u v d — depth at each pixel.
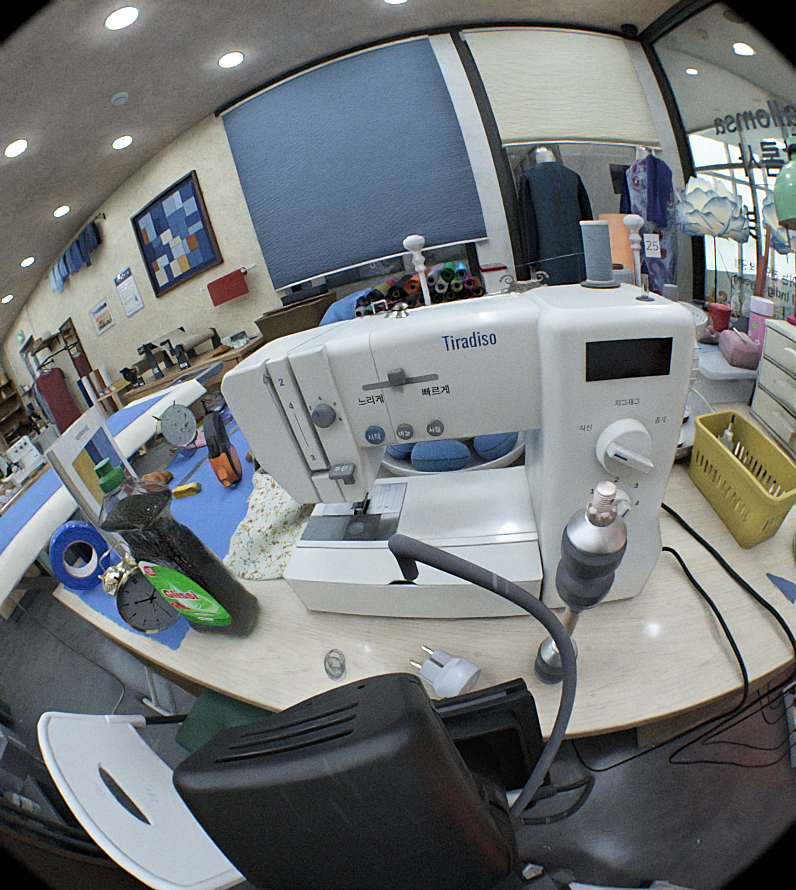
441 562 0.087
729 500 0.283
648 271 1.497
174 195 1.851
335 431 0.284
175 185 1.789
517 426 0.255
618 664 0.233
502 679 0.265
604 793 0.419
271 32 0.772
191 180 1.778
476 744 0.115
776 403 0.336
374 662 0.316
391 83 1.268
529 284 0.542
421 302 1.741
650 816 0.287
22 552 0.426
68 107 0.527
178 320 2.514
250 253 2.107
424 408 0.262
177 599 0.337
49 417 2.957
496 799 0.074
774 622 0.162
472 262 2.018
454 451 0.516
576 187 1.328
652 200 1.167
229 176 1.767
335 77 1.266
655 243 1.345
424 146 1.512
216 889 0.087
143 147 1.428
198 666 0.337
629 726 0.189
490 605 0.306
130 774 0.231
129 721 0.360
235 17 0.546
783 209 0.114
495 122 1.419
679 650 0.212
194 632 0.386
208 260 2.159
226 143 1.609
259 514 0.519
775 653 0.136
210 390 2.882
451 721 0.129
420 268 0.472
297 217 1.895
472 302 0.264
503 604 0.302
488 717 0.123
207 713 0.475
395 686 0.061
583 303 0.196
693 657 0.197
